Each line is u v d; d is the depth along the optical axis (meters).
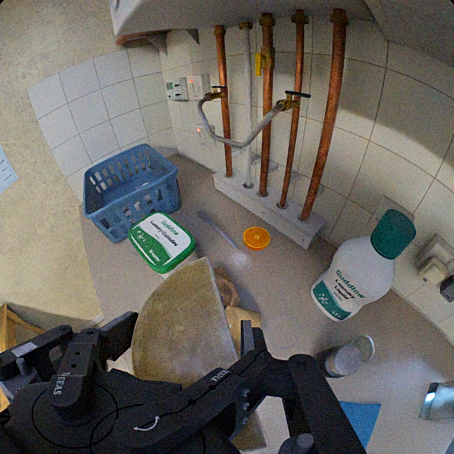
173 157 0.912
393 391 0.187
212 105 0.537
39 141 0.427
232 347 0.092
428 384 0.152
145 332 0.102
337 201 0.398
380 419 0.153
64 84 0.370
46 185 0.541
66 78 0.360
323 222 0.445
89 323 1.099
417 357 0.215
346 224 0.408
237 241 0.505
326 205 0.432
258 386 0.061
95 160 0.662
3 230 0.432
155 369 0.084
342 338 0.305
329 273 0.304
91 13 0.220
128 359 0.301
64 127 0.478
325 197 0.422
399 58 0.114
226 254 0.478
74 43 0.279
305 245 0.457
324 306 0.337
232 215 0.576
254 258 0.464
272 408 0.232
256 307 0.378
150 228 0.413
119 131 0.665
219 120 0.560
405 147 0.205
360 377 0.237
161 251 0.366
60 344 0.062
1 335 0.360
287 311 0.365
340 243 0.453
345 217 0.401
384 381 0.212
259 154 0.520
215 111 0.546
